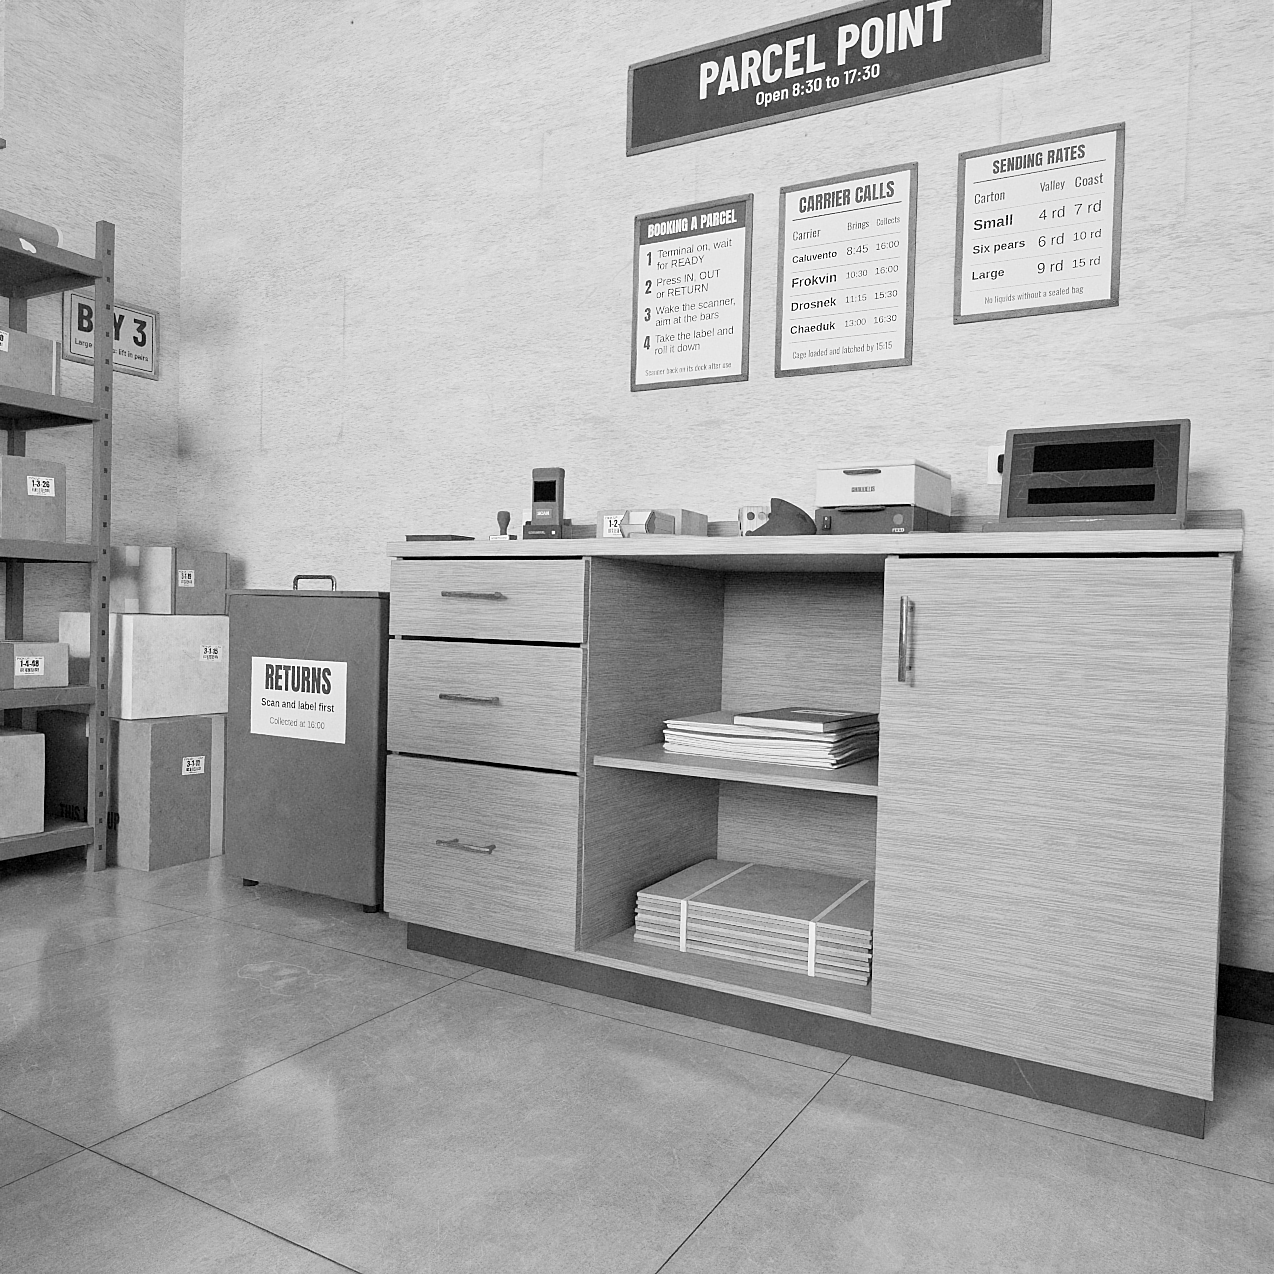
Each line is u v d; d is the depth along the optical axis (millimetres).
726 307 2565
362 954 2276
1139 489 1833
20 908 2547
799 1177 1415
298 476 3317
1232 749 2042
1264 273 2010
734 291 2555
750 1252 1245
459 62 2983
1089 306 2154
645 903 2092
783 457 2502
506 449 2910
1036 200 2207
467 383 2977
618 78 2722
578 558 2118
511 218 2896
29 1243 1226
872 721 2115
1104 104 2148
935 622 1670
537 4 2848
